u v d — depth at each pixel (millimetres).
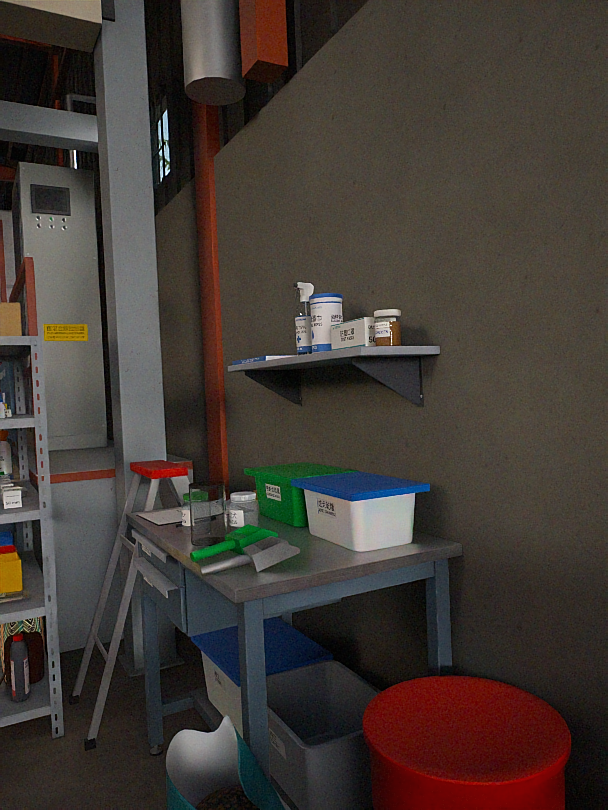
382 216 1850
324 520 1687
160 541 1819
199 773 1227
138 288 2865
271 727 1716
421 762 1158
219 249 3027
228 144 2860
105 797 1985
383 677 1971
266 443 2661
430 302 1680
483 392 1524
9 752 2265
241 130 2722
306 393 2323
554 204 1314
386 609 1937
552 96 1305
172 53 3595
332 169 2082
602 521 1253
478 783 1092
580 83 1245
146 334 2883
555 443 1344
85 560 3194
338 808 1570
